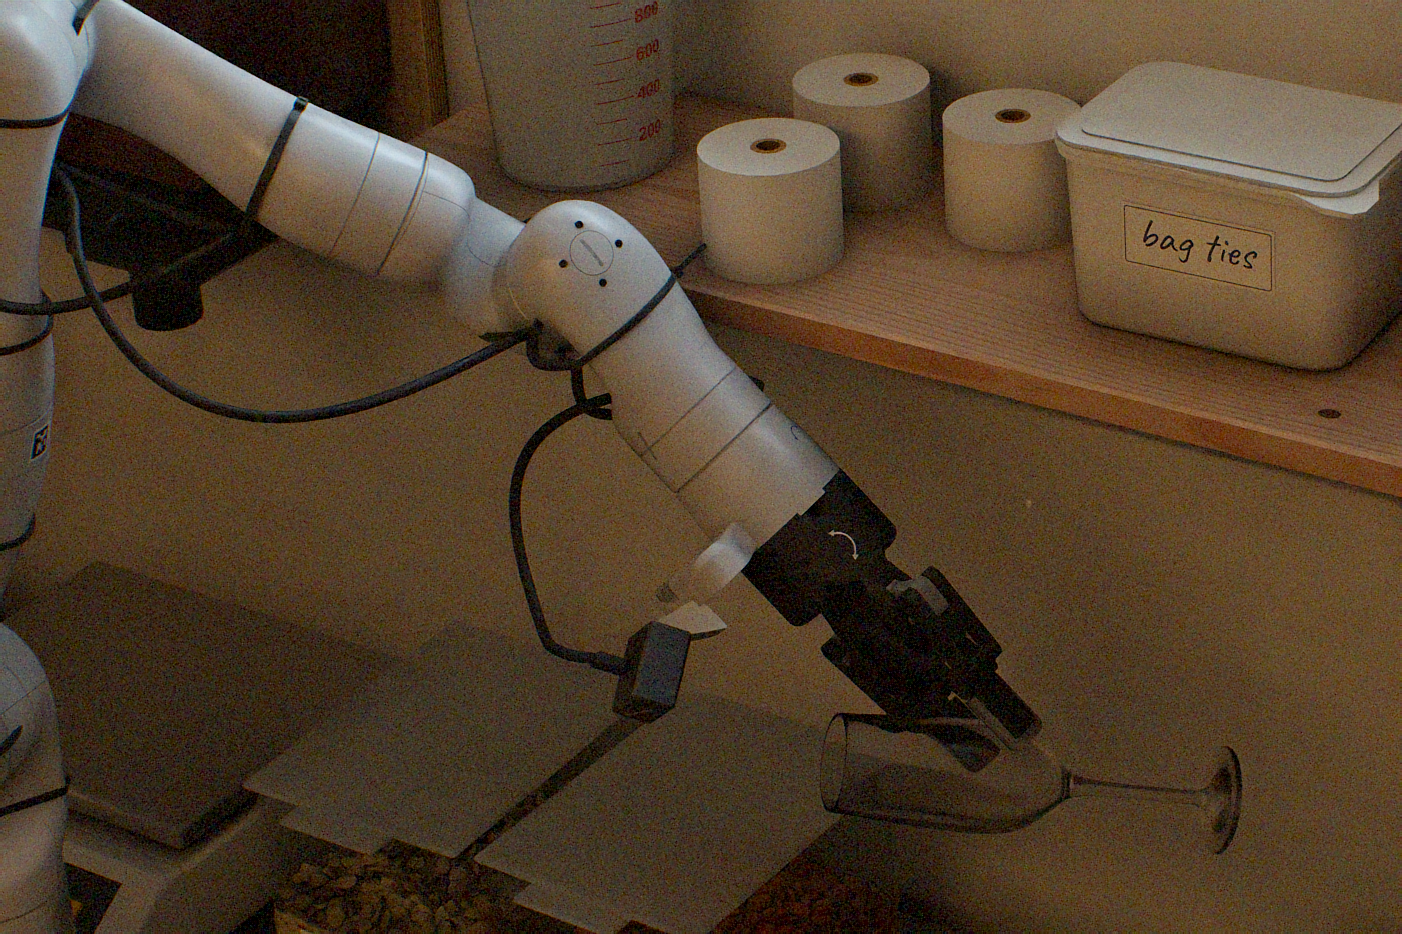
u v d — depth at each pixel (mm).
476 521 2461
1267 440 1827
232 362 2514
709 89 2198
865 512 1928
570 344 1918
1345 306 1855
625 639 2438
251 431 2535
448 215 1879
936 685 1986
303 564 2568
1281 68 1992
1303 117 1890
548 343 1920
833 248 1986
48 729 2086
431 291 1907
